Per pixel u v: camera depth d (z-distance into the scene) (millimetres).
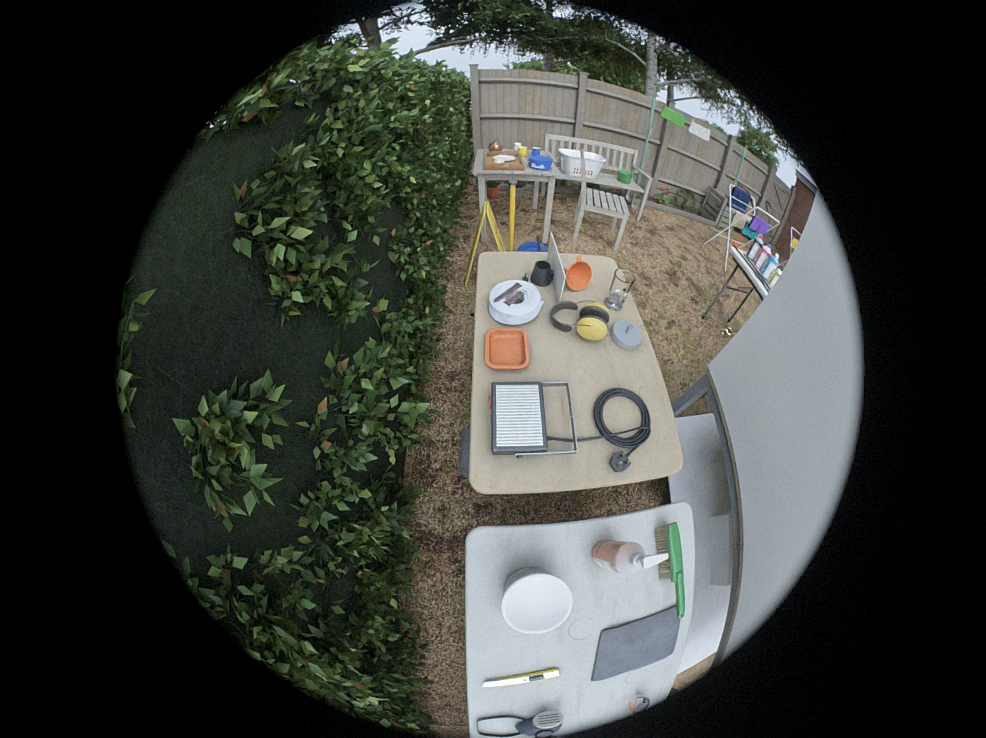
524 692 285
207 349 260
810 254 236
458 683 652
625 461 596
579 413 697
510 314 817
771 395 452
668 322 1837
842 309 156
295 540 417
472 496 1253
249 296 355
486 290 948
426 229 1533
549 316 878
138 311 95
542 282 942
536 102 2352
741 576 364
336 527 586
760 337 497
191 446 184
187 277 194
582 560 497
